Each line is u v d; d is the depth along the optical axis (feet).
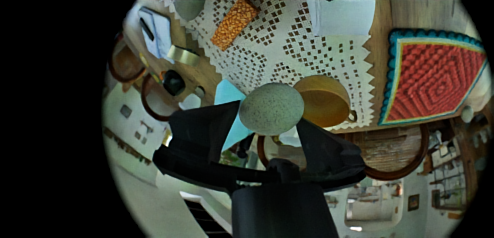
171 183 8.533
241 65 0.787
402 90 0.674
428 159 5.269
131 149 3.234
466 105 0.420
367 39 0.490
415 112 0.809
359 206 16.547
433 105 0.657
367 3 0.228
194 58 0.587
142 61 0.698
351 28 0.366
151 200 2.702
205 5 0.382
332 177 0.260
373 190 17.261
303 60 0.696
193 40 0.590
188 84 1.087
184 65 0.819
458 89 0.387
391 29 0.396
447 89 0.471
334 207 8.581
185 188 10.417
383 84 0.706
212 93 1.162
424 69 0.475
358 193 18.349
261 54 0.694
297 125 0.484
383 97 0.802
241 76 0.882
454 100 0.482
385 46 0.489
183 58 0.502
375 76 0.675
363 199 17.107
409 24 0.322
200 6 0.323
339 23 0.322
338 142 0.297
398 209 9.852
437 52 0.334
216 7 0.407
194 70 0.875
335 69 0.711
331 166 0.294
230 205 12.782
